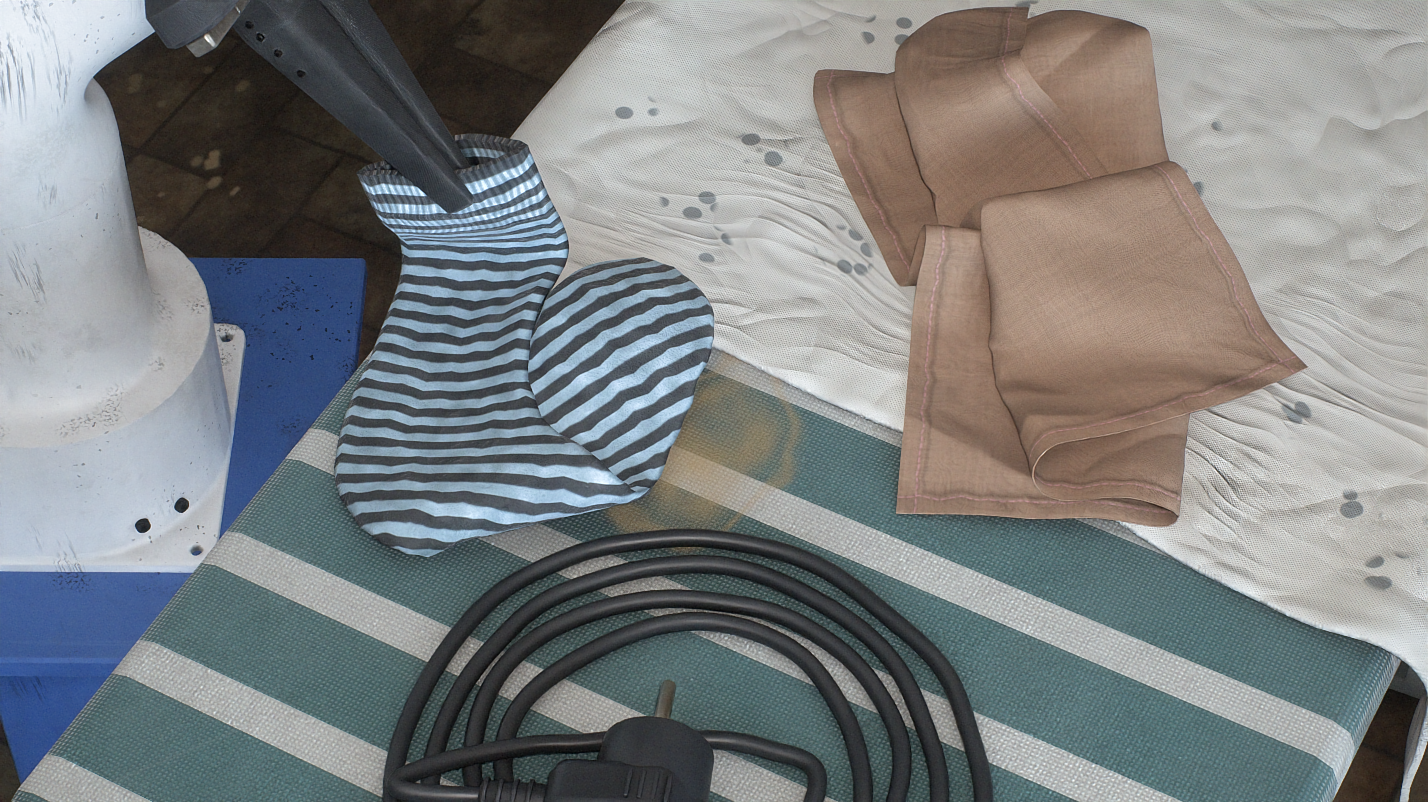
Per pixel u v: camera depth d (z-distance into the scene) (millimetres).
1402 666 2096
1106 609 1014
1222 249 1088
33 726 1377
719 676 997
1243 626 1010
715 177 1137
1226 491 1042
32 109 1112
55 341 1200
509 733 976
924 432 1056
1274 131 1152
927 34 1150
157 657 1002
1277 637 1007
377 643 1006
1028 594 1018
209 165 2402
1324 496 1041
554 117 1152
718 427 1064
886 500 1043
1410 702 2080
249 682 996
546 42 2491
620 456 1046
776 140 1149
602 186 1133
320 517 1039
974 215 1085
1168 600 1016
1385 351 1082
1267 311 1095
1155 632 1008
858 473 1051
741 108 1160
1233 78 1170
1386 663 1005
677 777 934
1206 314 1079
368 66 1013
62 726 1377
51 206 1150
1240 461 1051
